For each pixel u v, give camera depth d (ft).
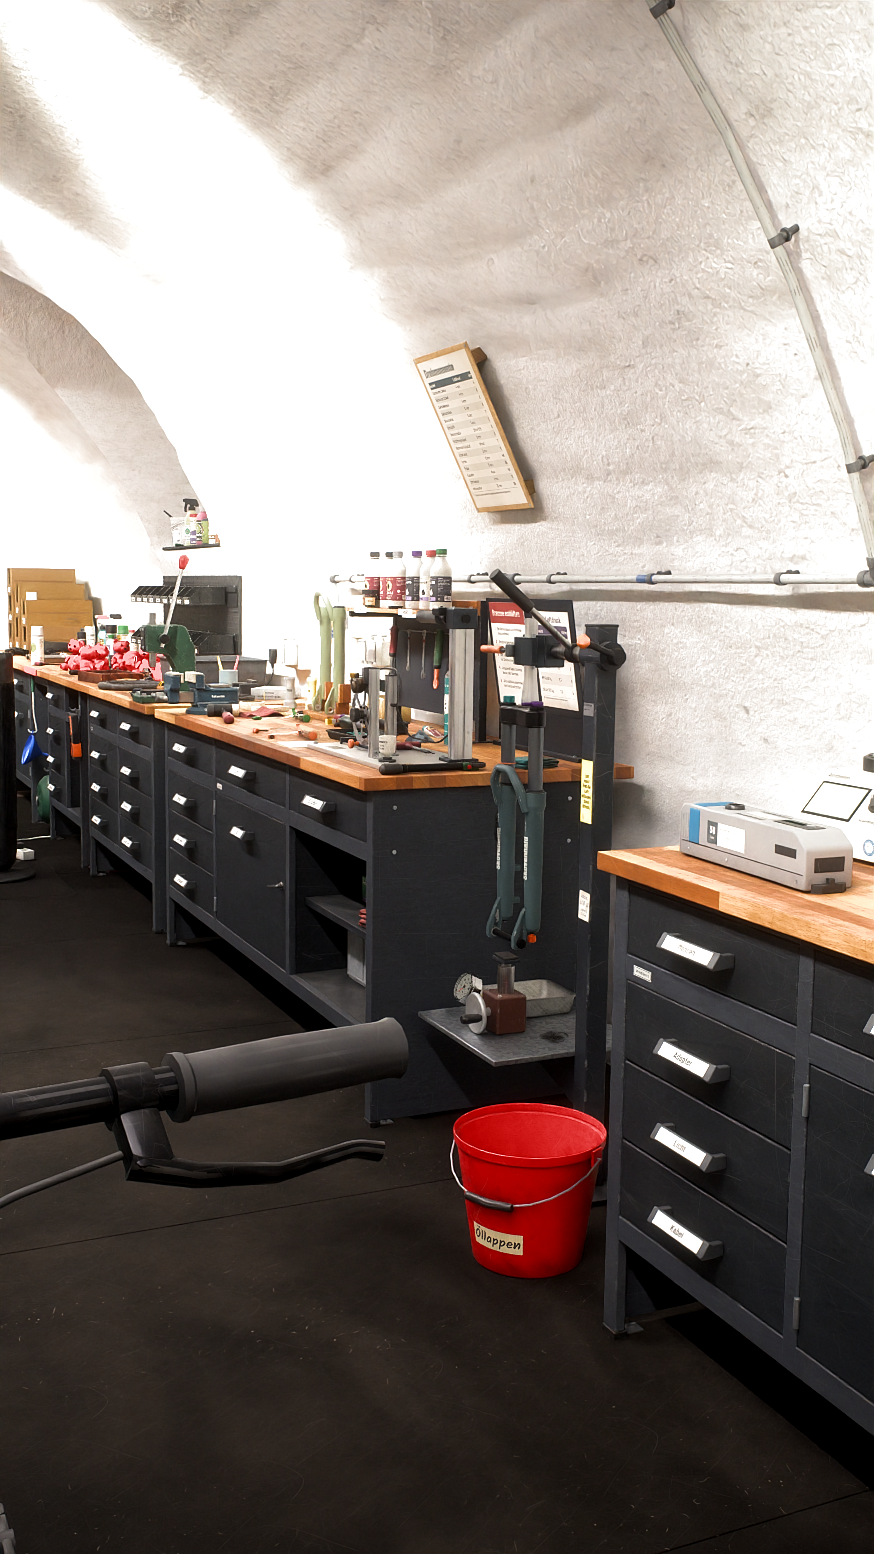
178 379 19.197
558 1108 9.683
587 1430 7.414
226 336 16.838
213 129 13.026
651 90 8.632
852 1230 6.423
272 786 13.447
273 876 13.526
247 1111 11.841
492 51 9.533
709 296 9.367
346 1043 2.536
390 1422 7.461
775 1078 6.878
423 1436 7.342
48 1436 7.300
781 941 6.796
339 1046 2.526
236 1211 9.948
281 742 13.490
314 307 14.387
